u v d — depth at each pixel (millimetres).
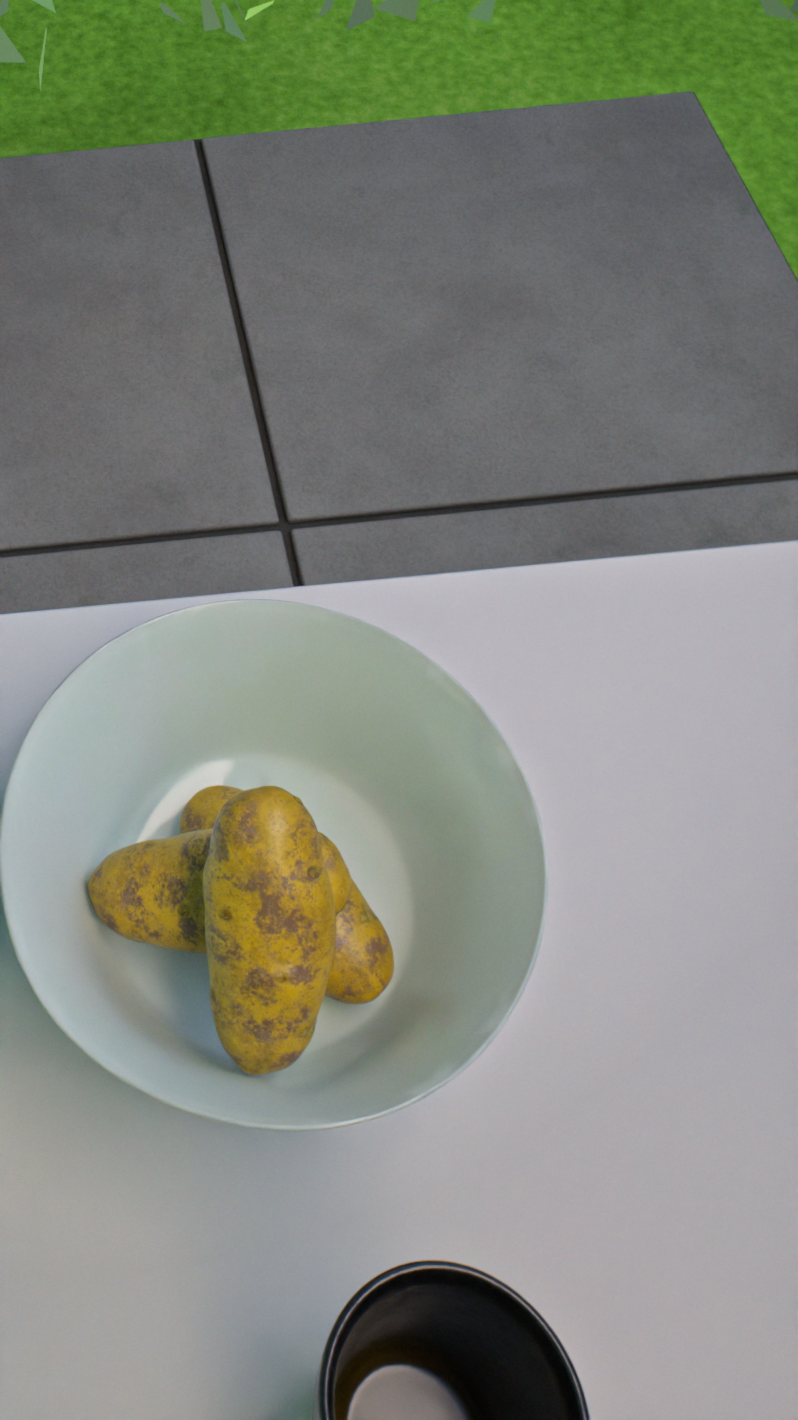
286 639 639
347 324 1769
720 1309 539
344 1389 522
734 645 702
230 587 1555
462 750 605
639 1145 573
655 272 1795
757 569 726
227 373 1733
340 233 1862
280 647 640
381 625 718
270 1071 544
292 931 532
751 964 612
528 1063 593
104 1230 564
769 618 710
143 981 604
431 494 1613
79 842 617
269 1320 544
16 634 725
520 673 699
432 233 1854
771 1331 534
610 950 618
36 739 606
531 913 553
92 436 1687
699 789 659
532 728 681
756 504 1585
